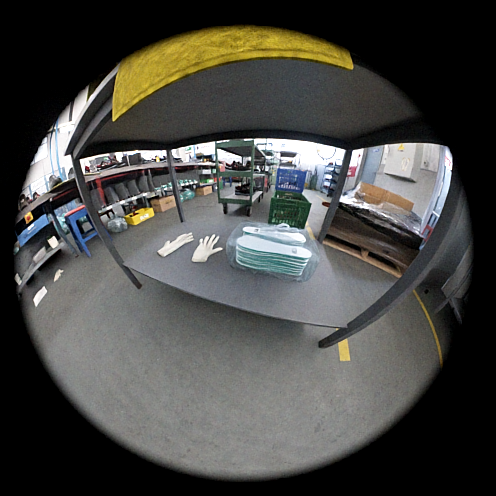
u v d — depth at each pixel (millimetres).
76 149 122
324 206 2240
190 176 2145
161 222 1338
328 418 160
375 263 744
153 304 503
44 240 360
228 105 218
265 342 404
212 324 456
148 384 241
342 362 308
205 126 362
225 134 451
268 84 126
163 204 1683
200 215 1502
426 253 90
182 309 500
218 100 190
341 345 361
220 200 1356
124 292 532
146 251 539
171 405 205
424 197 651
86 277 565
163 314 470
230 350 379
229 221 1333
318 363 324
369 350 313
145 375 263
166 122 263
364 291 566
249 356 363
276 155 4564
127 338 352
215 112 255
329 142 361
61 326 239
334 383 255
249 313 502
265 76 103
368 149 1776
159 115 206
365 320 210
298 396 245
